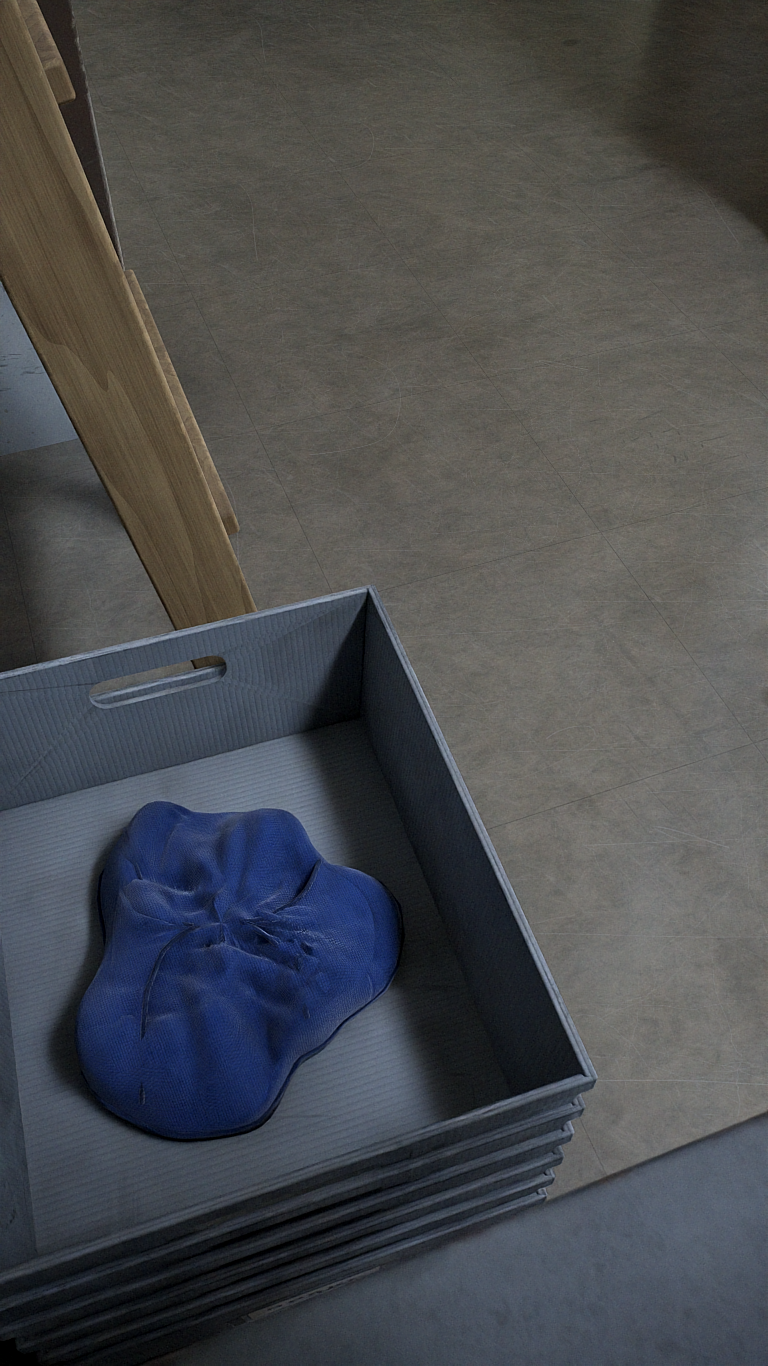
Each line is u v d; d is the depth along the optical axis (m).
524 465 1.263
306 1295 0.680
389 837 0.709
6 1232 0.520
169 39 2.078
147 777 0.740
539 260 1.552
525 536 1.186
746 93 1.903
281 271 1.539
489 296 1.493
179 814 0.687
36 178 0.520
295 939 0.611
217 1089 0.577
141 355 0.609
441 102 1.889
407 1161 0.509
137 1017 0.583
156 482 0.677
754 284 1.507
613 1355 0.228
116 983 0.601
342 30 2.099
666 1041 0.828
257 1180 0.575
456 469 1.259
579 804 0.965
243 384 1.368
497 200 1.665
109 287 0.573
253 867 0.640
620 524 1.197
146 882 0.637
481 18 2.132
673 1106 0.797
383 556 1.168
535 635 1.094
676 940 0.881
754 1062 0.817
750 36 2.065
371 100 1.896
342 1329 0.231
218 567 0.748
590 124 1.829
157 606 1.124
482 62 1.997
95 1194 0.571
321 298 1.493
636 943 0.880
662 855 0.931
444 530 1.193
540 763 0.994
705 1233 0.243
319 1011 0.592
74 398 0.614
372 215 1.638
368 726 0.754
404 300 1.488
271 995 0.608
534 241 1.586
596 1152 0.777
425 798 0.655
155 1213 0.565
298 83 1.944
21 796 0.720
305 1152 0.584
